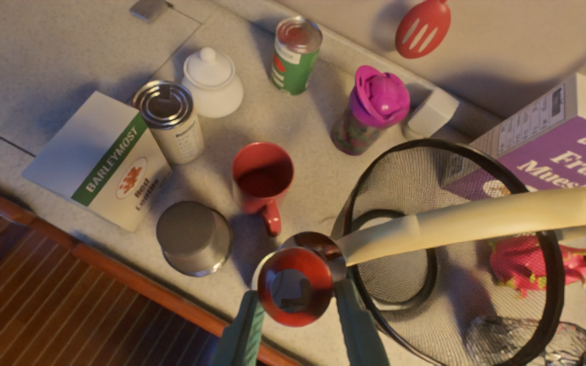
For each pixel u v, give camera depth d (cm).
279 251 16.0
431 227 21.0
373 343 11.7
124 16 53.9
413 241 21.5
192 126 39.0
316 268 15.2
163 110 36.8
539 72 43.2
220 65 42.1
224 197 44.7
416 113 48.1
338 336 40.3
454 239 20.1
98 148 27.5
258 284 15.8
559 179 39.3
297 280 14.9
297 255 15.5
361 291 27.9
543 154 36.7
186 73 42.2
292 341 39.2
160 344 112.2
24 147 42.6
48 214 39.9
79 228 39.9
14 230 112.9
